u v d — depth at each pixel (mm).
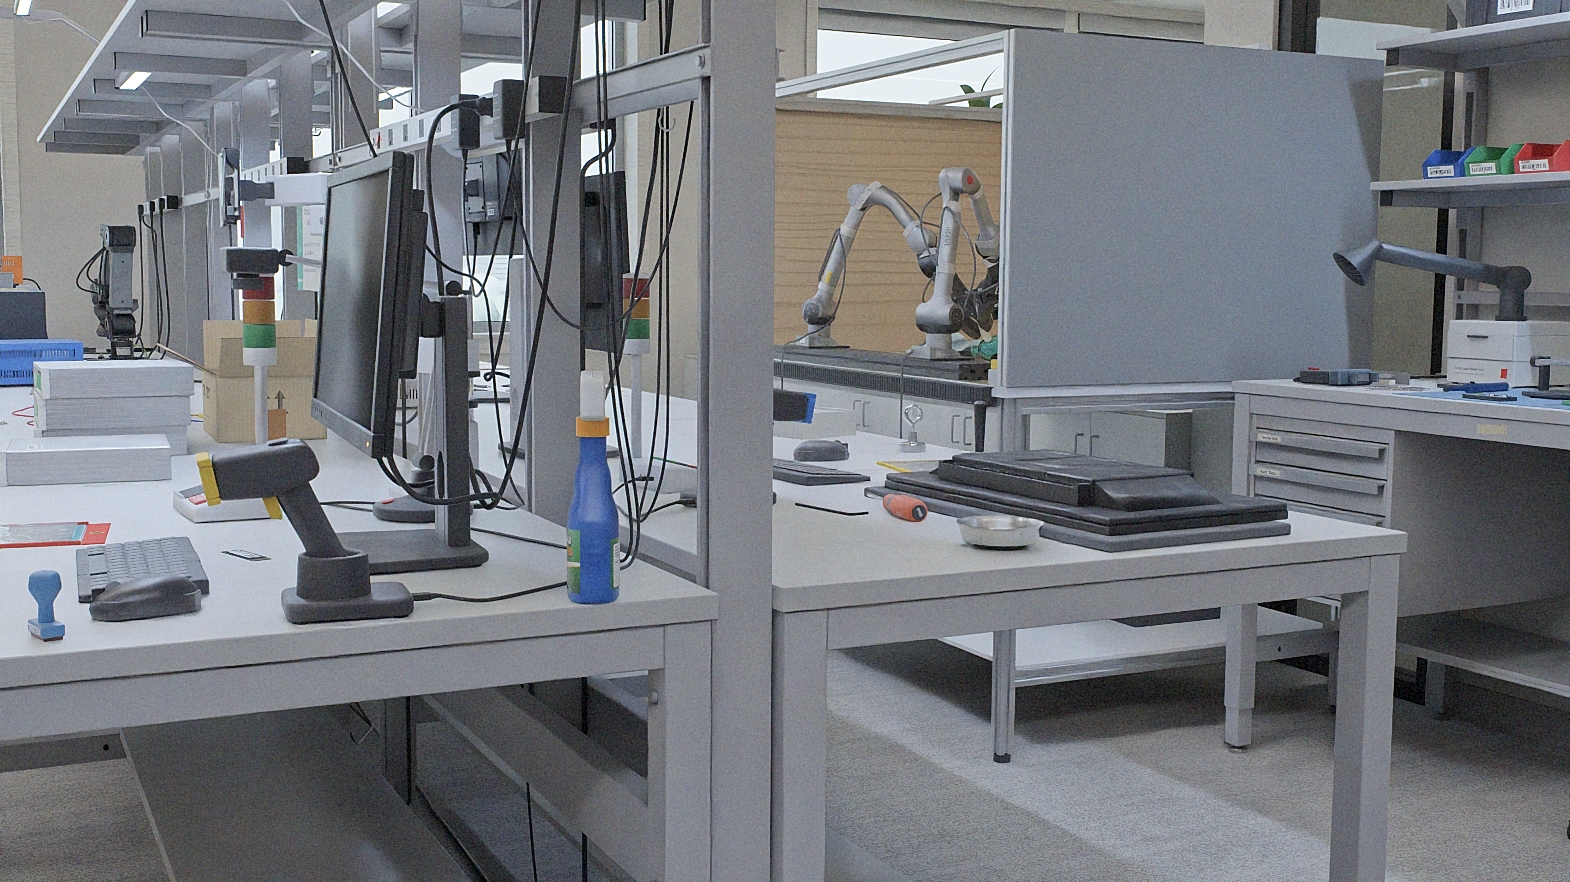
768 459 1702
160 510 2200
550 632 1587
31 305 4679
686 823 1678
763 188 1671
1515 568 3697
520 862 3195
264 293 2106
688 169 8445
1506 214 4101
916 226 4578
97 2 7122
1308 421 3708
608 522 1600
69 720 1403
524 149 2183
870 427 6807
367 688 1517
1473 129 4120
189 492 2193
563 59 2163
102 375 2763
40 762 3035
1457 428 3332
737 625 1703
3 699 1378
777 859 1746
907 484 2328
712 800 1708
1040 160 3740
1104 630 4247
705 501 1708
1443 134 4289
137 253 7286
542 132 2159
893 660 4884
